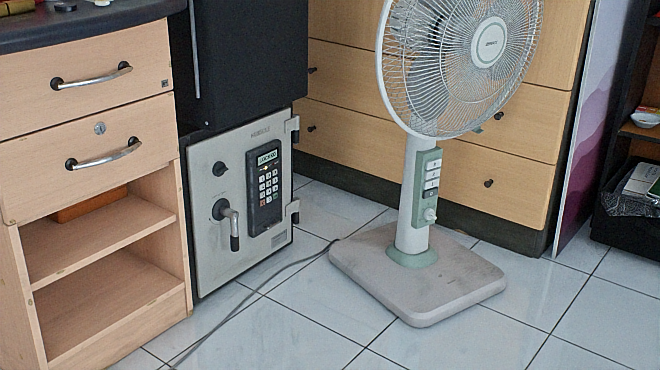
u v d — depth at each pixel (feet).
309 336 4.672
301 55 4.942
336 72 6.231
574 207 5.760
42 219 4.337
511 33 4.275
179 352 4.493
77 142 3.605
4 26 3.034
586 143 5.506
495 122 5.388
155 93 3.946
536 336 4.737
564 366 4.462
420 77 4.233
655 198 5.504
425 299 4.857
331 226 6.095
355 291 5.176
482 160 5.589
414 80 4.197
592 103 5.316
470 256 5.408
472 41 4.071
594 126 5.575
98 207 4.475
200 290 4.875
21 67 3.227
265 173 4.991
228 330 4.712
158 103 3.987
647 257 5.600
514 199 5.532
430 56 3.971
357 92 6.160
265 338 4.642
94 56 3.536
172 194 4.388
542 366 4.456
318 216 6.263
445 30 3.939
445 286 5.010
